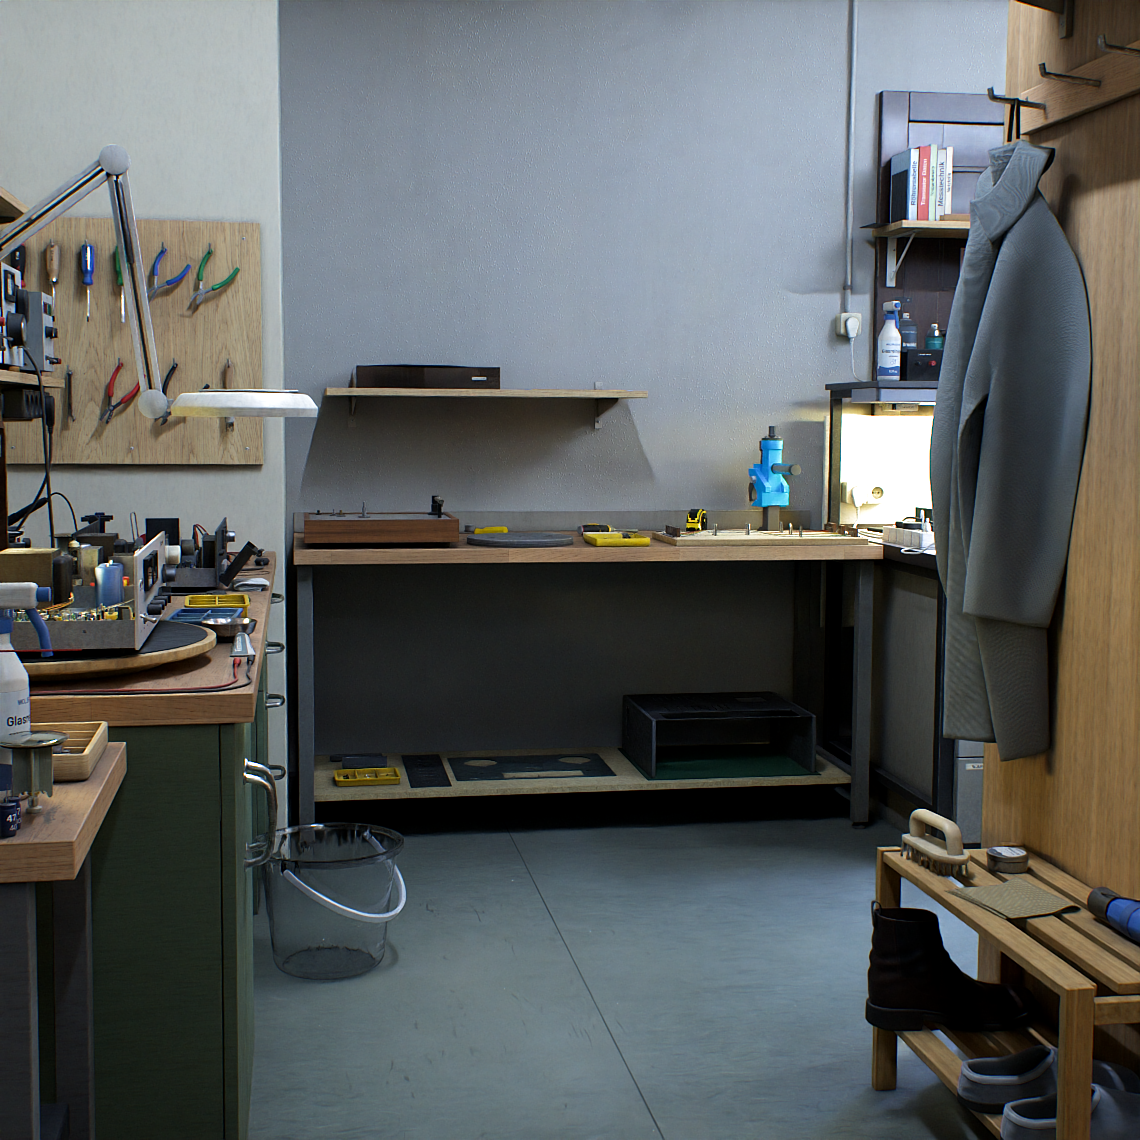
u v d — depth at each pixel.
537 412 4.811
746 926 3.609
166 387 3.942
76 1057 1.914
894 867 2.646
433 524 4.164
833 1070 2.821
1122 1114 2.196
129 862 1.992
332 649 4.775
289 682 4.762
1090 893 2.342
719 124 4.822
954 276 4.984
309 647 4.160
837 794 4.879
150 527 3.395
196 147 3.953
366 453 4.737
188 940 2.013
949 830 2.556
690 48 4.786
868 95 4.891
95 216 3.928
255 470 4.050
